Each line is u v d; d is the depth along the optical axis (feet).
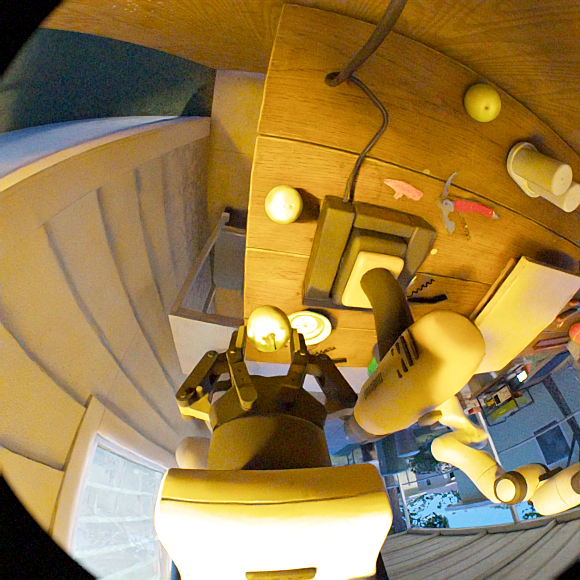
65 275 0.976
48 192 0.721
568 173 0.655
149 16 0.535
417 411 0.521
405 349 0.498
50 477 0.557
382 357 0.668
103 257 1.343
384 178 0.958
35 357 0.707
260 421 0.367
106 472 6.325
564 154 0.868
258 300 1.340
